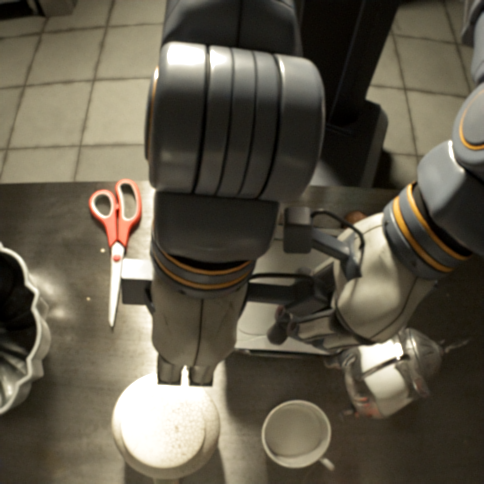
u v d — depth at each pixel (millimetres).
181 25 186
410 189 276
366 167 1303
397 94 1656
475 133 218
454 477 554
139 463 515
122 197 681
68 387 615
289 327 355
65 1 1766
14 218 692
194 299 259
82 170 1609
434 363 492
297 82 169
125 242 661
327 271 360
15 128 1681
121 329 636
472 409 580
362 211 671
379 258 279
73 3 1839
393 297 274
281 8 190
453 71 1688
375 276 281
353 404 526
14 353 620
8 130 1681
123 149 1626
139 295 292
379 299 279
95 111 1681
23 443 594
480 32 246
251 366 615
